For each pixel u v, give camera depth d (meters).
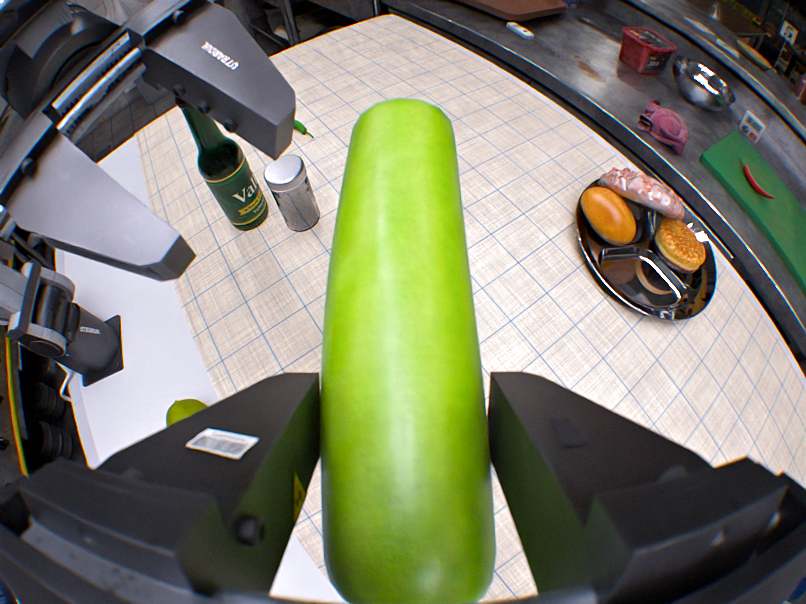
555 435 0.074
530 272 0.465
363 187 0.125
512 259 0.474
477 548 0.084
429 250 0.113
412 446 0.090
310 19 2.025
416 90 0.641
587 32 0.820
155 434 0.071
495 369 0.417
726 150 0.574
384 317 0.103
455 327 0.106
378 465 0.089
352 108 0.627
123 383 0.434
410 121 0.134
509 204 0.512
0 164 0.073
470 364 0.106
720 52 0.589
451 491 0.087
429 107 0.141
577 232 0.455
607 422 0.077
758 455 0.324
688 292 0.423
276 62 0.738
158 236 0.098
